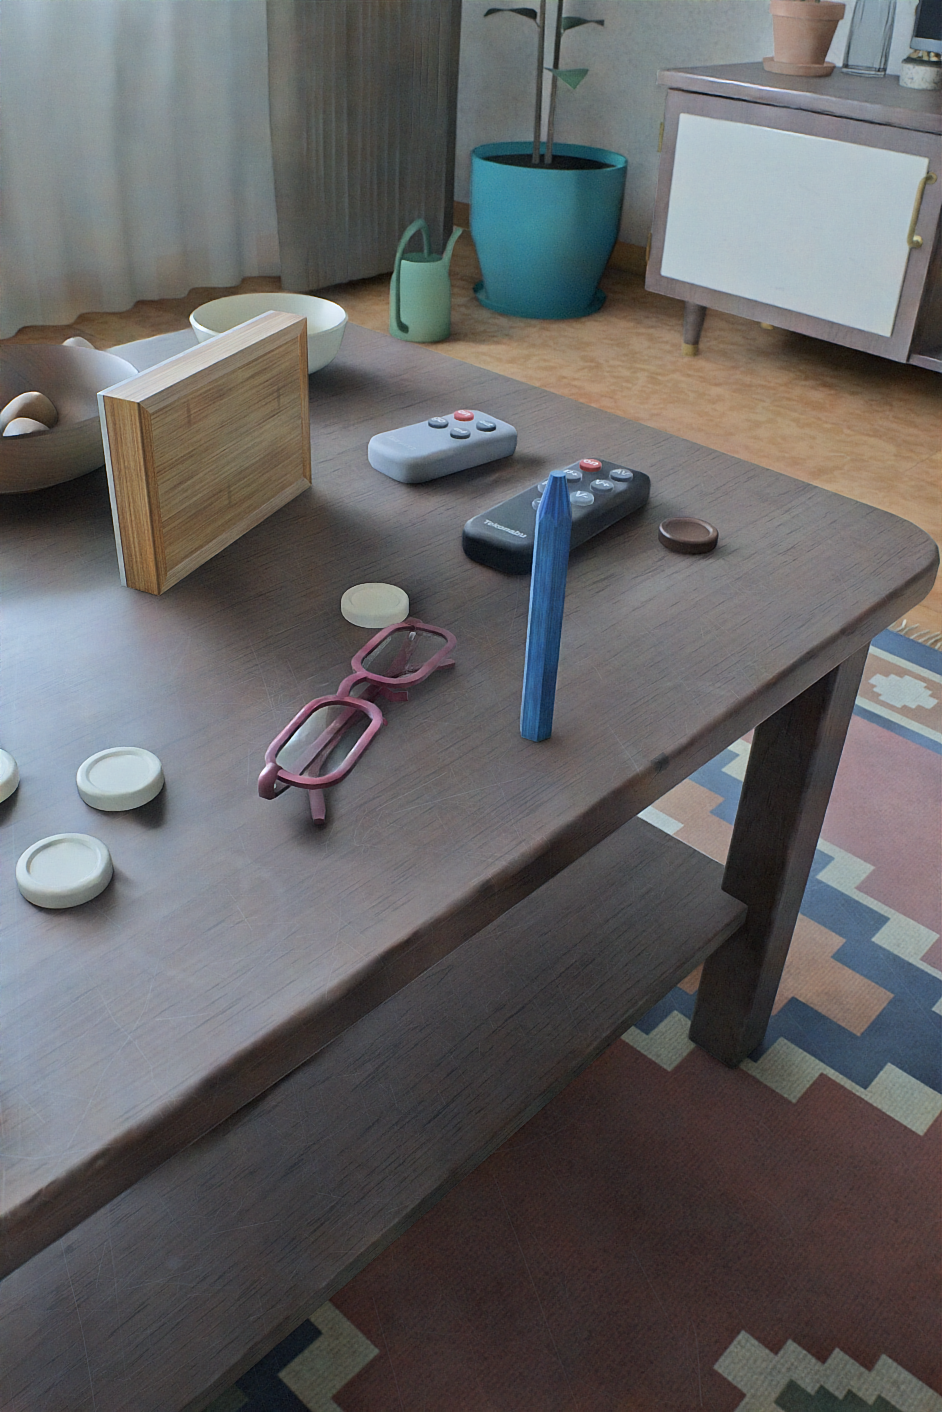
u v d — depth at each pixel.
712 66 2.098
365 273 2.578
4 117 2.025
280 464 0.675
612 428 0.808
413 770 0.491
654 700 0.540
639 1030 0.936
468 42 2.865
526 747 0.507
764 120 1.947
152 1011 0.382
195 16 2.181
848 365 2.314
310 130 2.324
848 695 0.737
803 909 1.055
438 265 2.254
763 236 2.027
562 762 0.500
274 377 0.645
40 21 1.975
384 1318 0.737
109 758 0.478
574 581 0.629
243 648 0.562
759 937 0.832
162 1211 0.619
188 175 2.338
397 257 2.179
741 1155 0.845
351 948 0.409
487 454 0.743
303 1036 0.388
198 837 0.452
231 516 0.642
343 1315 0.737
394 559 0.641
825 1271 0.773
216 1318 0.573
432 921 0.422
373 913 0.423
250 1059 0.372
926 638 1.456
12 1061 0.363
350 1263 0.602
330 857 0.446
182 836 0.452
